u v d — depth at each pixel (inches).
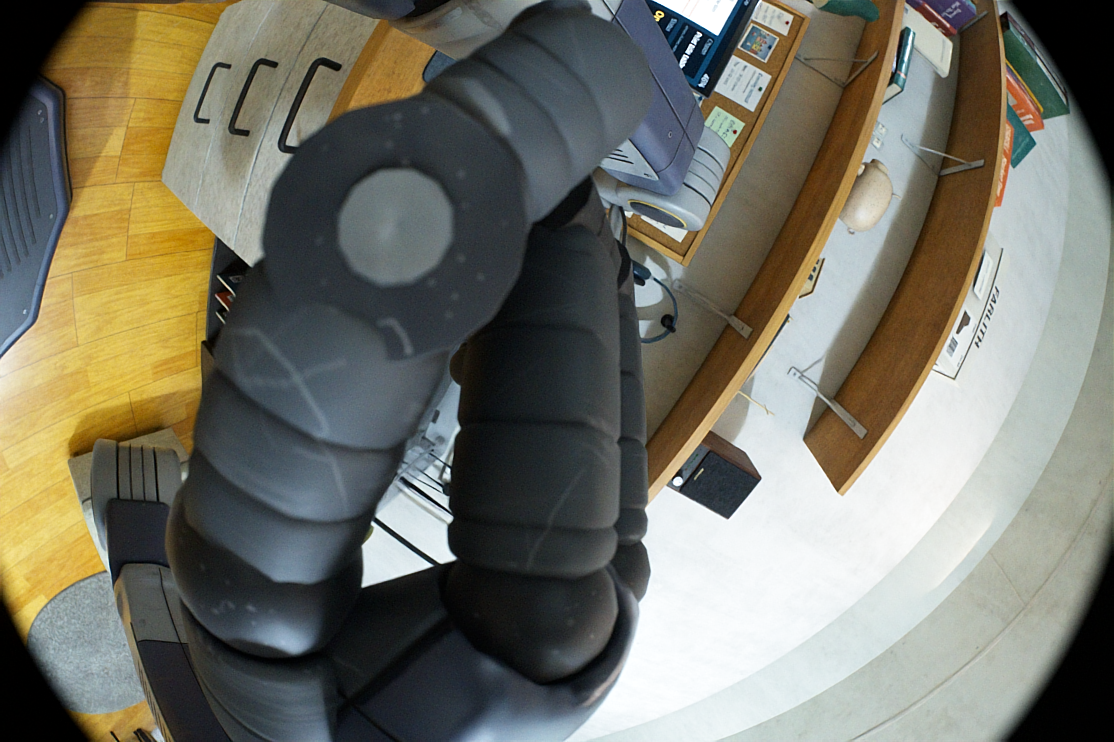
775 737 28.63
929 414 24.99
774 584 35.24
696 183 7.84
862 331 26.17
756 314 23.52
